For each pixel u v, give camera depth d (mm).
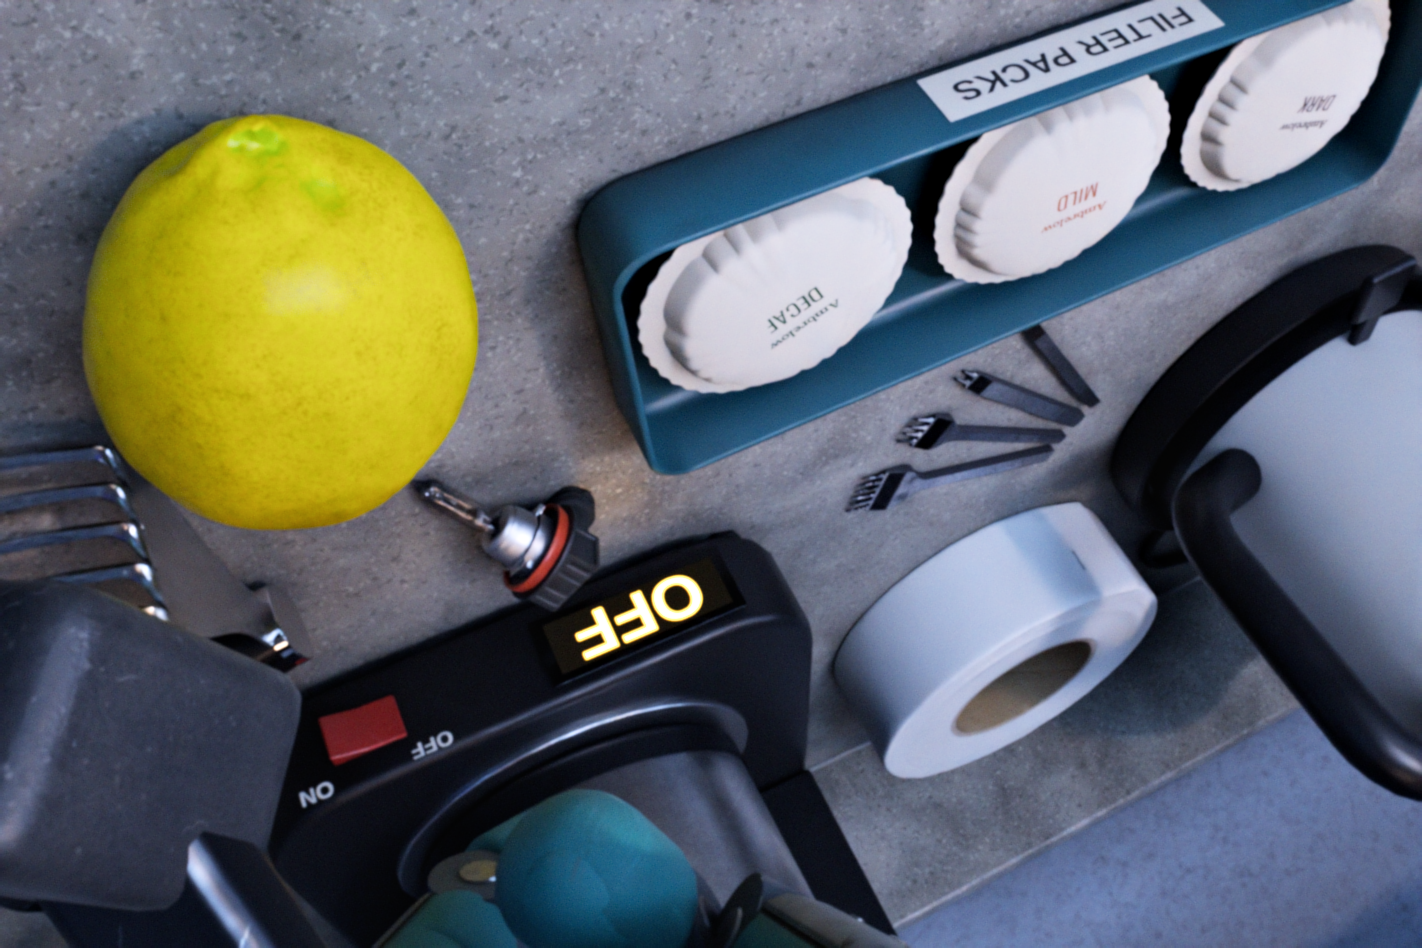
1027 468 577
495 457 386
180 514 328
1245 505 559
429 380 251
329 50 261
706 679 462
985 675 589
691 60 311
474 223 315
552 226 328
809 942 140
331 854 421
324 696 418
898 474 512
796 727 542
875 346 415
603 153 319
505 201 314
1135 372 559
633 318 366
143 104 249
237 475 239
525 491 406
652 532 461
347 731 406
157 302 223
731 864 431
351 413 238
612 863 152
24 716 72
